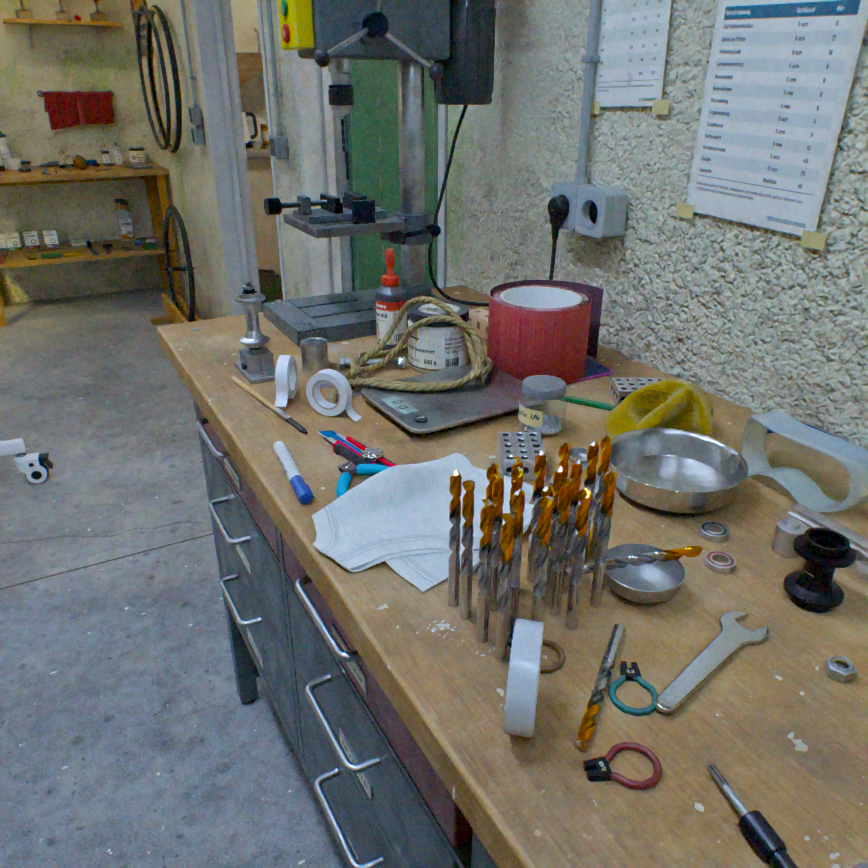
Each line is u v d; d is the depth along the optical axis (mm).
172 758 1584
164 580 2144
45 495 2576
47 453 2652
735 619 622
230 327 1355
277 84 2423
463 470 824
